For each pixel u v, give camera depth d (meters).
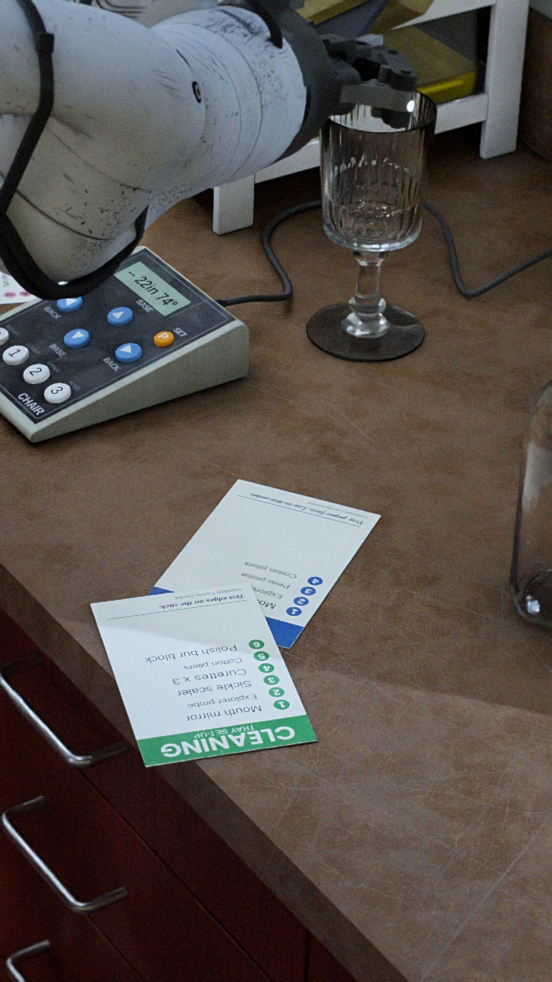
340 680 1.351
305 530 1.465
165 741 1.303
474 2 1.791
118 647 1.366
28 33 0.905
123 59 0.922
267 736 1.308
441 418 1.572
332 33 1.279
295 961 1.331
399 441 1.549
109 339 1.584
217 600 1.403
